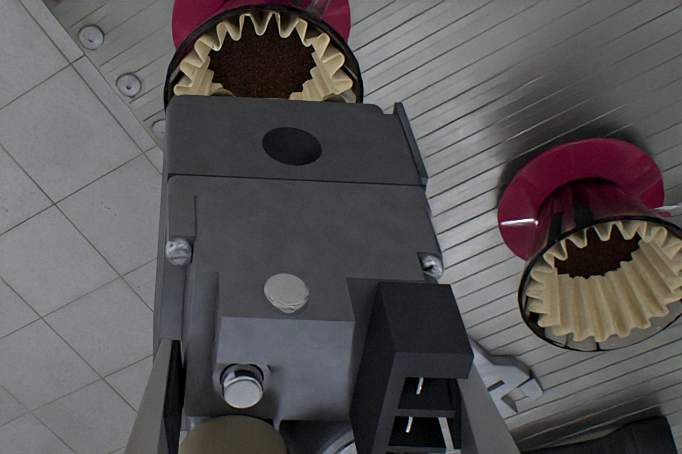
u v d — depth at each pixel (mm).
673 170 669
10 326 1992
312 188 282
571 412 827
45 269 1890
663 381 799
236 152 293
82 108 1655
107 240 1835
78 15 620
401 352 236
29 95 1644
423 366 239
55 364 2057
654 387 804
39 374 2079
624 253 660
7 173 1749
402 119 315
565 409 826
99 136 1689
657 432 798
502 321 766
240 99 326
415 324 244
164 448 253
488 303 754
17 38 1578
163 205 305
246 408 279
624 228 608
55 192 1770
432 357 237
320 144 300
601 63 622
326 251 261
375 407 253
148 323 1967
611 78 628
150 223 1804
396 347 237
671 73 624
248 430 276
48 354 2039
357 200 279
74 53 1590
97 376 2073
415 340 239
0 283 1919
